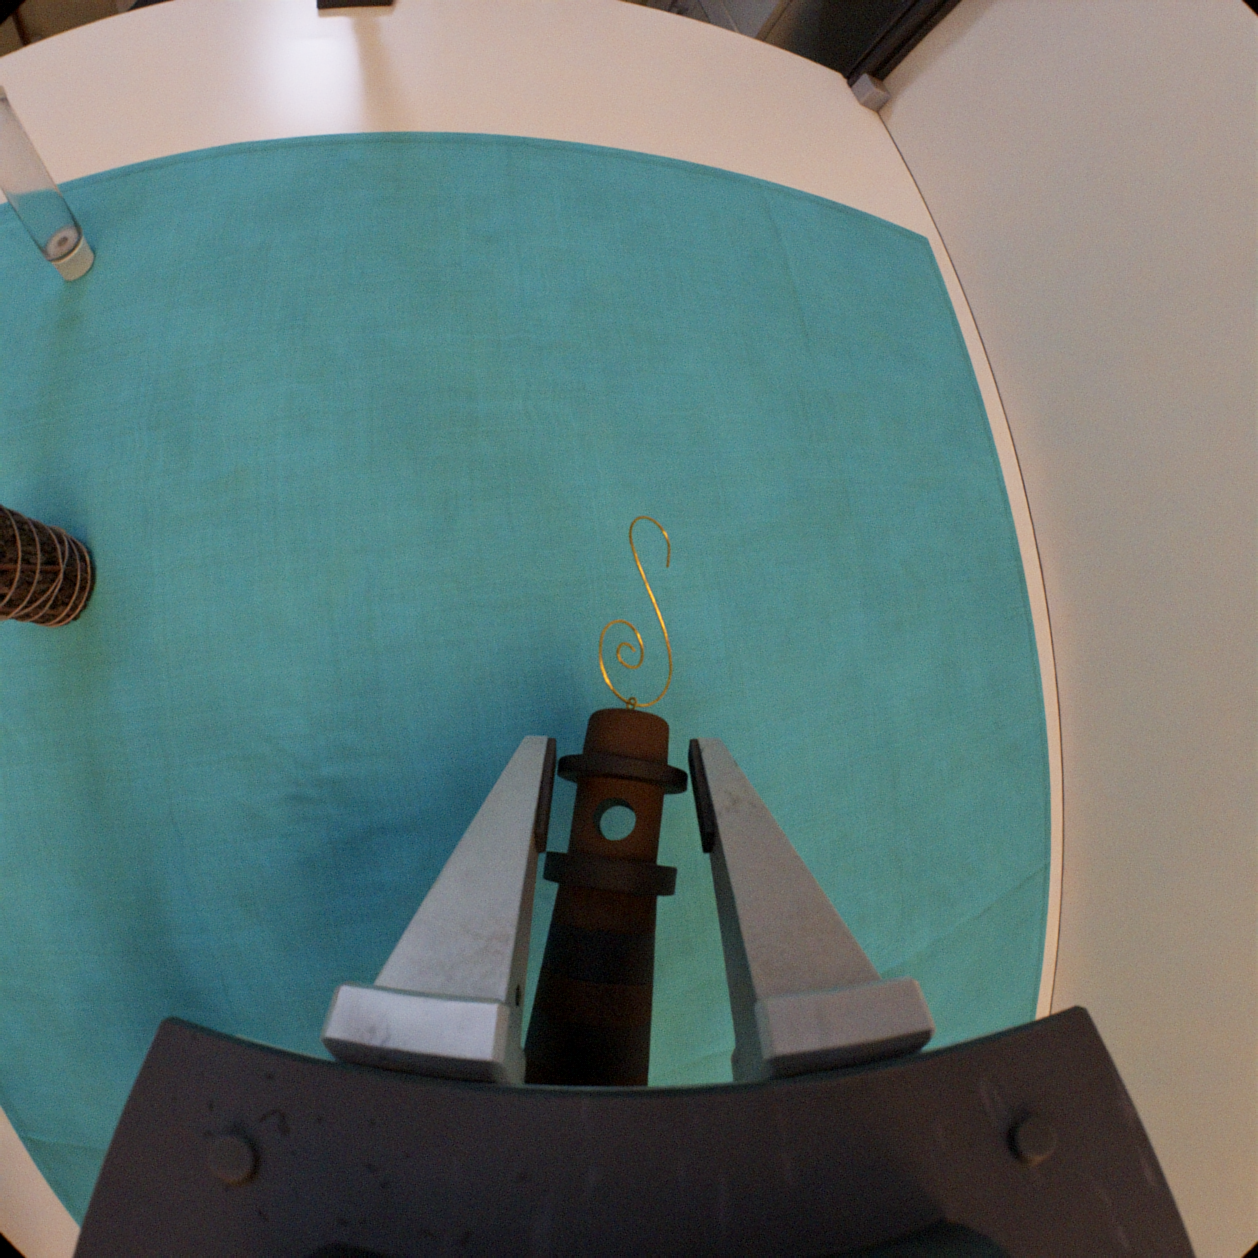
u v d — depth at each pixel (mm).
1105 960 329
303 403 220
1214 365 224
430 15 255
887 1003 69
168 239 194
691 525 280
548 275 266
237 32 202
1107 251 270
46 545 144
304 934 199
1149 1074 261
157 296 193
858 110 401
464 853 101
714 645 278
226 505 205
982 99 307
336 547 221
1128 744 327
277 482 214
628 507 269
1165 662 296
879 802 307
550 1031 106
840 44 656
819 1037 65
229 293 208
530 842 106
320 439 222
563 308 267
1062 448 354
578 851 126
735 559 287
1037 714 373
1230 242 182
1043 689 379
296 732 209
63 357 173
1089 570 350
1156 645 302
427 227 245
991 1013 339
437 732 230
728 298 305
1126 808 327
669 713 267
